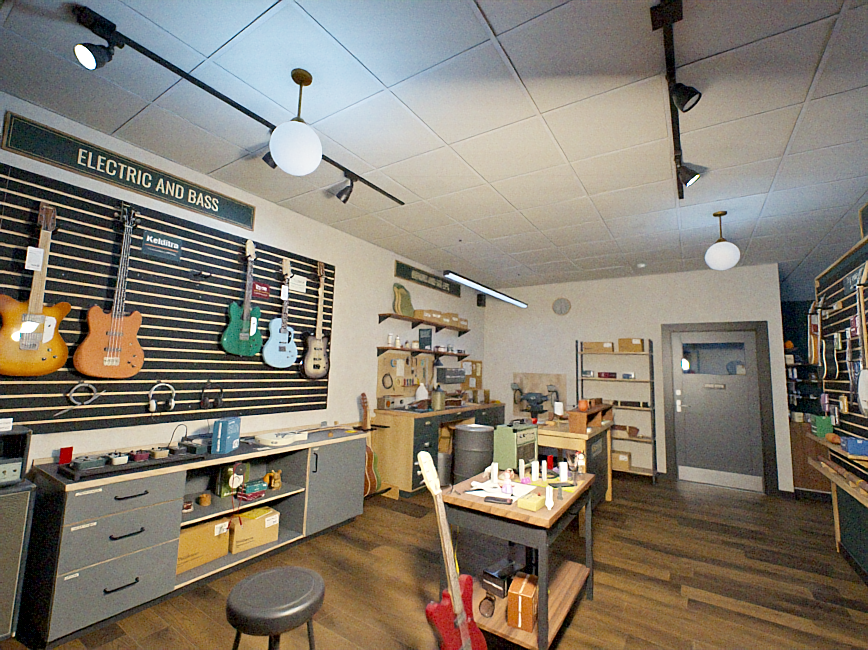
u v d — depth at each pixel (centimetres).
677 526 375.7
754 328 508.0
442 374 579.1
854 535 299.0
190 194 303.6
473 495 208.7
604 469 433.6
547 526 177.5
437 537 334.2
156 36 181.9
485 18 167.4
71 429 240.4
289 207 375.5
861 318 232.9
